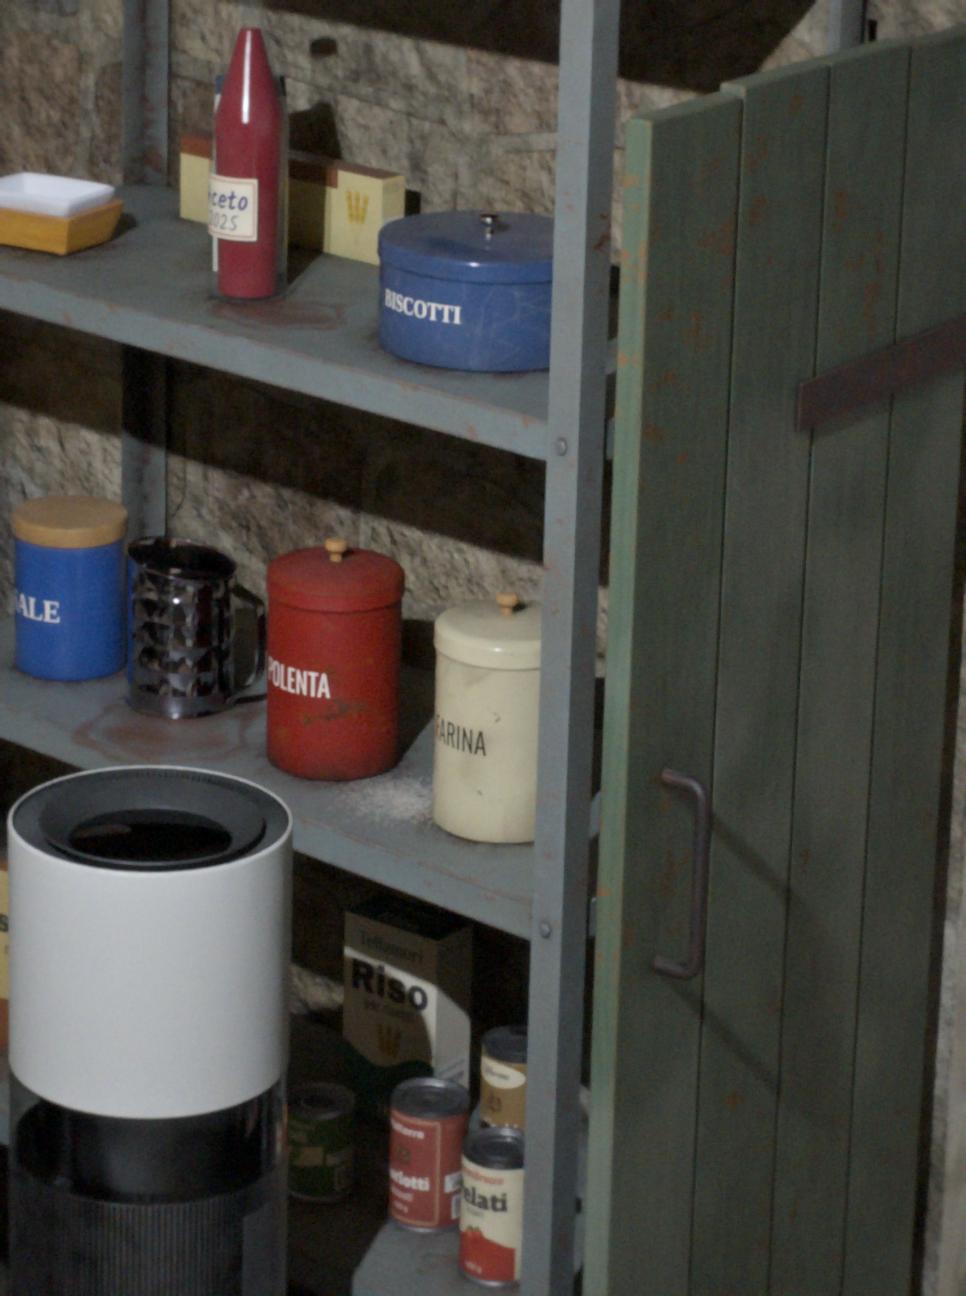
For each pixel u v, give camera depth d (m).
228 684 3.743
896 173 3.185
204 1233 3.216
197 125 3.966
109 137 4.057
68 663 3.799
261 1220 3.258
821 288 3.112
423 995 3.785
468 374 3.341
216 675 3.723
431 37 3.739
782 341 3.072
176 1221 3.203
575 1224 3.665
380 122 3.798
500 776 3.426
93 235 3.718
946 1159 3.567
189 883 3.130
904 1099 3.497
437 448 3.831
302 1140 3.677
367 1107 3.858
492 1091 3.745
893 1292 3.547
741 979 3.196
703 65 3.521
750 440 3.056
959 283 3.314
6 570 4.292
